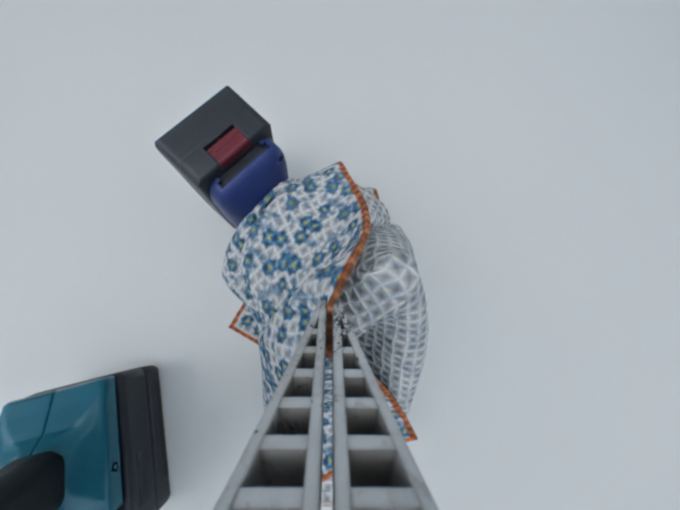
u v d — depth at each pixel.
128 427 0.200
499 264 0.288
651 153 0.328
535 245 0.295
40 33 0.336
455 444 0.247
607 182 0.317
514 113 0.334
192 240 0.282
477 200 0.305
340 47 0.348
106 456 0.180
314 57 0.343
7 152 0.297
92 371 0.250
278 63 0.339
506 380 0.261
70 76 0.323
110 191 0.291
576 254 0.294
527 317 0.276
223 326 0.263
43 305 0.262
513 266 0.288
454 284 0.282
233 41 0.344
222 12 0.354
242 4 0.359
